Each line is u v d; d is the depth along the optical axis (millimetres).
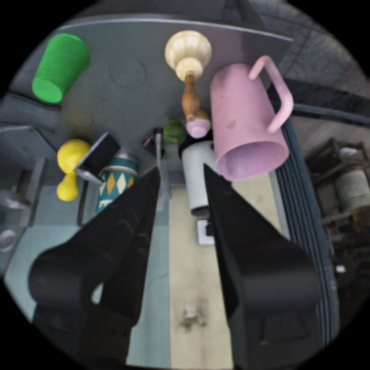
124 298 78
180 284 607
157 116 452
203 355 526
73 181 468
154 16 258
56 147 539
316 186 2115
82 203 542
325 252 914
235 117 278
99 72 330
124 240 68
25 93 344
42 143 499
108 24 251
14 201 427
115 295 79
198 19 266
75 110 413
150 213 95
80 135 498
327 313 790
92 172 460
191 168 500
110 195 522
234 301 74
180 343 535
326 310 796
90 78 340
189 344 536
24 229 470
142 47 294
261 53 309
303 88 1198
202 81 366
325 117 1464
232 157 385
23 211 486
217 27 268
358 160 1662
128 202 79
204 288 609
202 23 263
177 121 452
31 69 294
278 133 264
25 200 447
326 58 967
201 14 625
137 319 79
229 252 53
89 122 455
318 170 2292
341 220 2956
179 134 435
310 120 1505
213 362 520
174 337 541
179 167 699
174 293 594
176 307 577
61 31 242
